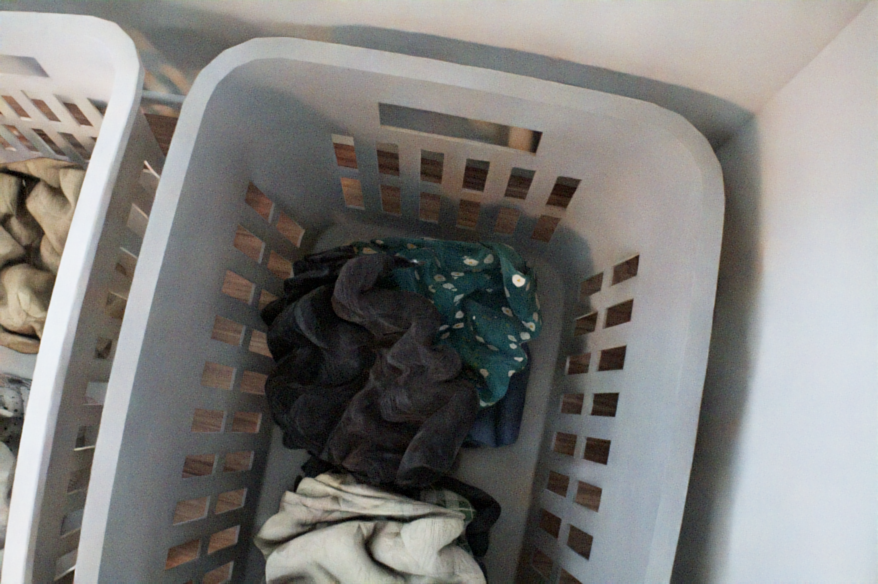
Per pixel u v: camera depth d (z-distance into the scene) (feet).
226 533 2.080
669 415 1.303
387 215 2.142
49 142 2.296
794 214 1.303
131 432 1.297
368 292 1.567
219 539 2.076
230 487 1.855
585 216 1.857
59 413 1.429
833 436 1.011
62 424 1.454
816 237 1.196
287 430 1.735
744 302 1.486
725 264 1.643
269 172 1.763
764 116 1.528
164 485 1.464
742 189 1.608
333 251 1.799
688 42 1.363
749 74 1.421
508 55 1.583
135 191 1.657
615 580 1.354
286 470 2.108
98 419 1.692
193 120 1.376
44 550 1.420
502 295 1.901
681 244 1.416
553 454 1.984
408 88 1.434
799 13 1.163
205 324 1.562
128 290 1.758
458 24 1.490
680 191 1.453
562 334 2.169
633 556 1.303
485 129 2.033
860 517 0.880
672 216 1.491
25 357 2.154
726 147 1.764
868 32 1.067
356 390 1.684
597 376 1.765
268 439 2.112
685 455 1.273
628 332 1.616
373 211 2.132
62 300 1.309
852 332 1.017
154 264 1.324
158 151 1.785
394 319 1.587
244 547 2.027
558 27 1.422
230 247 1.628
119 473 1.267
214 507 1.761
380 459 1.571
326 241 2.233
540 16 1.395
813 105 1.274
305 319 1.678
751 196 1.545
